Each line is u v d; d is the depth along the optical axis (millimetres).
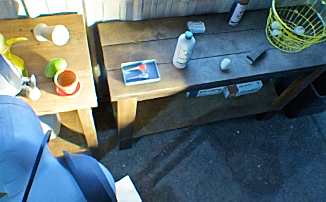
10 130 385
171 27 1376
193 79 1253
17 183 378
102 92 1922
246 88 1874
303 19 1551
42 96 1031
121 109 1318
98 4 1252
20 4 1146
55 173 393
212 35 1393
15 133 383
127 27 1334
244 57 1358
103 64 1655
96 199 389
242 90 1874
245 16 1492
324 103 2009
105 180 407
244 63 1341
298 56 1416
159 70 1247
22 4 1148
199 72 1276
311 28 1450
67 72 1026
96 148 1590
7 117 407
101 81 1804
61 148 1572
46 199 370
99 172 409
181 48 1151
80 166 404
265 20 1501
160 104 1820
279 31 1316
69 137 1608
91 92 1069
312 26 1447
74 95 1034
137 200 1034
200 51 1334
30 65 1083
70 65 1110
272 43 1424
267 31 1465
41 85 1051
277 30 1326
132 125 1528
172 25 1383
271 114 2038
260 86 1915
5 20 1162
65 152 415
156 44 1313
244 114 1882
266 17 1513
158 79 1206
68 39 1166
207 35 1388
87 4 1211
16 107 440
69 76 1037
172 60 1284
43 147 394
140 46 1293
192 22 1379
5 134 377
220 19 1453
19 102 464
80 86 1053
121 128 1525
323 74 2230
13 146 372
